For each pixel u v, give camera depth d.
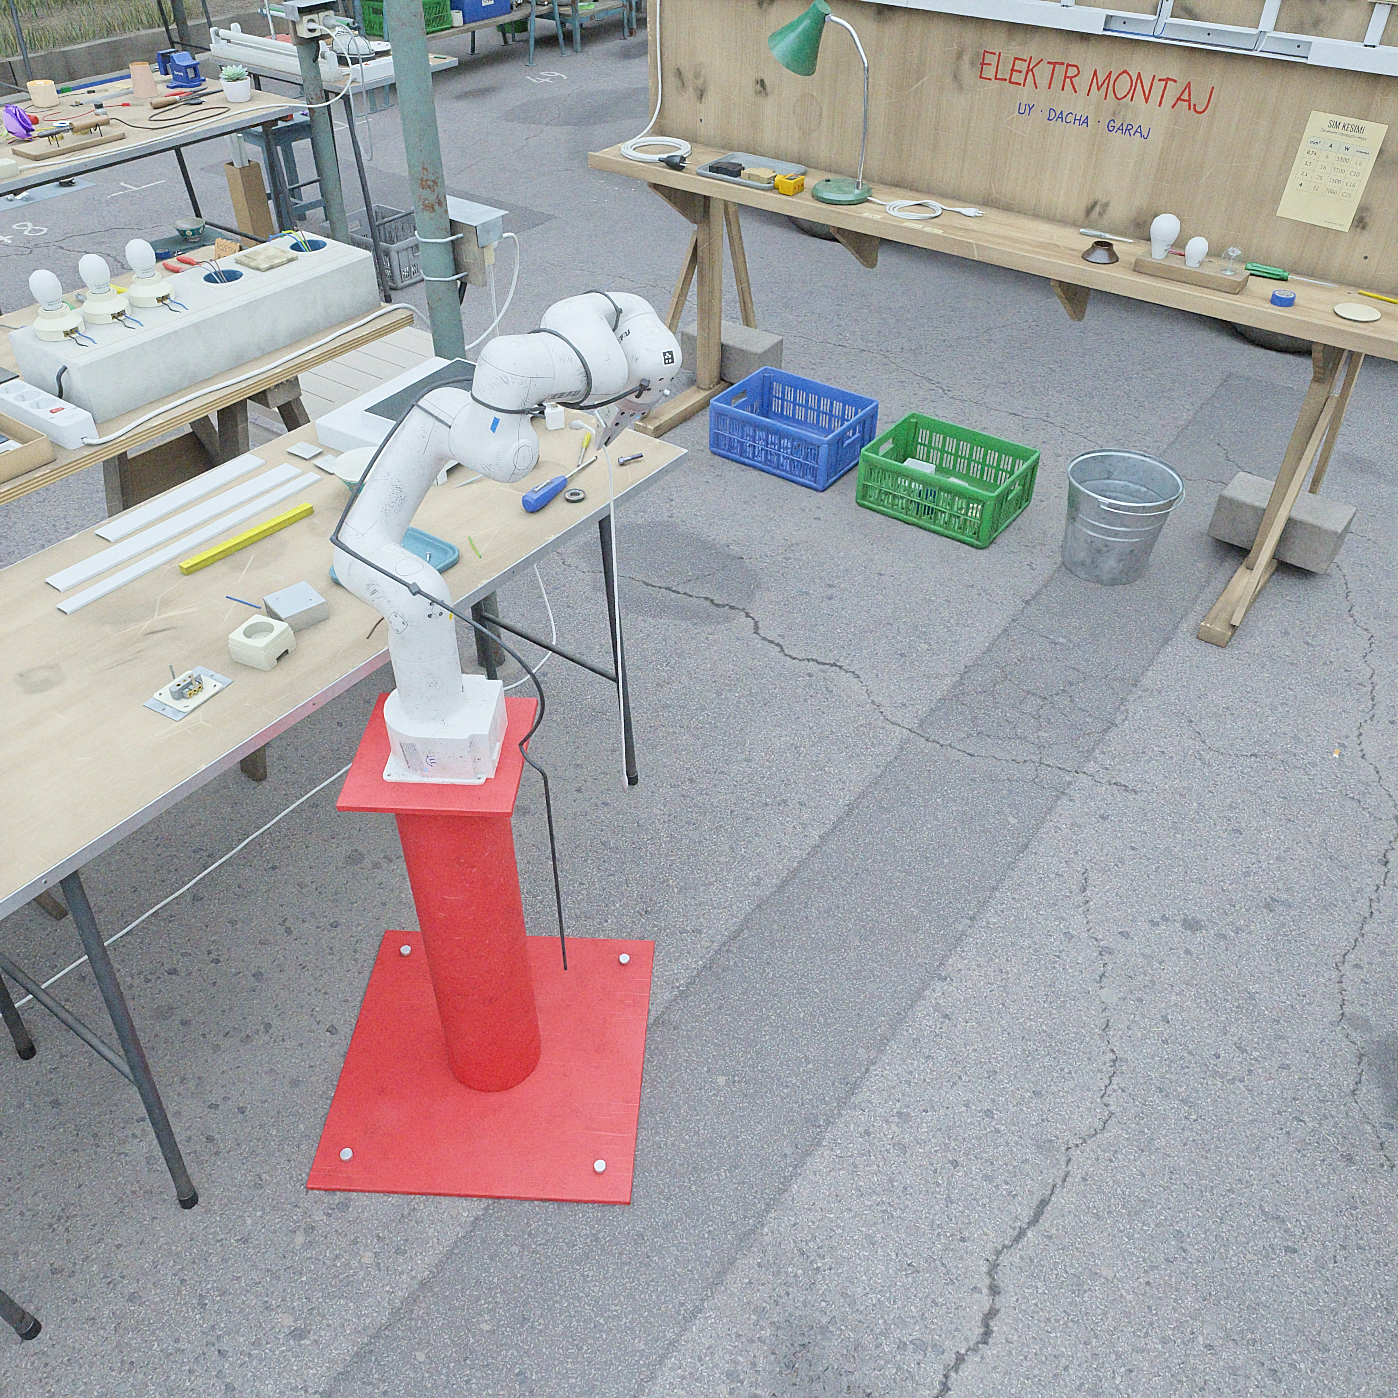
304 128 4.730
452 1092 1.947
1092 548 3.022
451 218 2.184
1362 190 2.474
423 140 2.064
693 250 3.544
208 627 1.624
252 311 2.068
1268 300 2.508
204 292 2.076
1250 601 2.857
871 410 3.466
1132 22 2.562
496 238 2.213
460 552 1.767
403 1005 2.075
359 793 1.504
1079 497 2.972
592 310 1.435
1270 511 2.948
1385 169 2.432
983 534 3.162
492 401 1.343
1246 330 4.172
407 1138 1.885
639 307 1.499
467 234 2.187
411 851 1.610
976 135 2.882
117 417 1.936
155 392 1.978
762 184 3.039
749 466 3.531
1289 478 2.879
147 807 1.368
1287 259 2.624
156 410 1.940
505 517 1.842
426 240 2.170
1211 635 2.878
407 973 2.126
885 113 2.987
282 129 4.634
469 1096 1.942
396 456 1.433
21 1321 1.633
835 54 2.984
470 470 1.952
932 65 2.858
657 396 1.552
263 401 2.098
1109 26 2.592
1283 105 2.479
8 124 3.414
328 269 2.165
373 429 1.970
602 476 1.939
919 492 3.333
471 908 1.662
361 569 1.406
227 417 2.137
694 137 3.346
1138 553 3.012
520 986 1.832
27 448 1.784
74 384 1.893
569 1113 1.920
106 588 1.683
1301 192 2.540
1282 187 2.558
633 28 7.802
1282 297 2.472
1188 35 2.513
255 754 2.474
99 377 1.891
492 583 1.721
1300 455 2.836
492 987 1.782
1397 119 2.378
